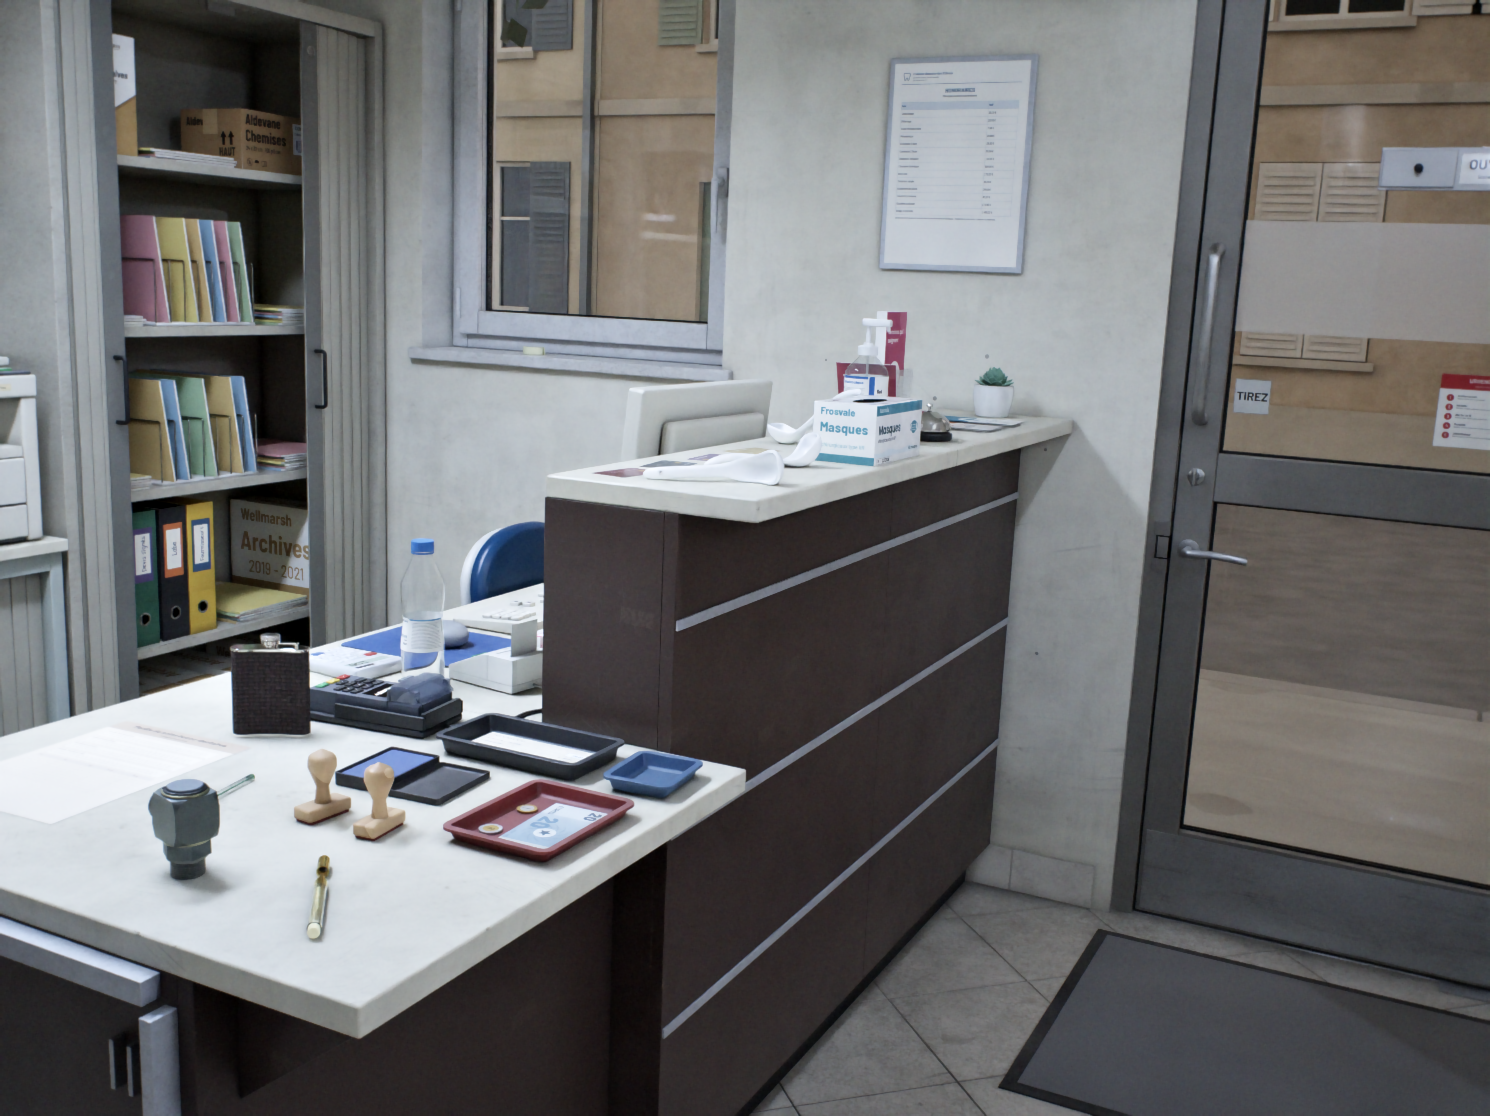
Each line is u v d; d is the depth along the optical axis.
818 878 2.352
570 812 1.608
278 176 3.516
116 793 1.615
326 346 3.656
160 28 3.579
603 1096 1.957
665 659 1.818
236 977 1.236
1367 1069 2.556
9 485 2.907
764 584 2.026
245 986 1.232
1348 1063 2.574
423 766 1.711
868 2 3.108
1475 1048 2.645
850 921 2.514
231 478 3.520
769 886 2.175
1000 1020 2.685
